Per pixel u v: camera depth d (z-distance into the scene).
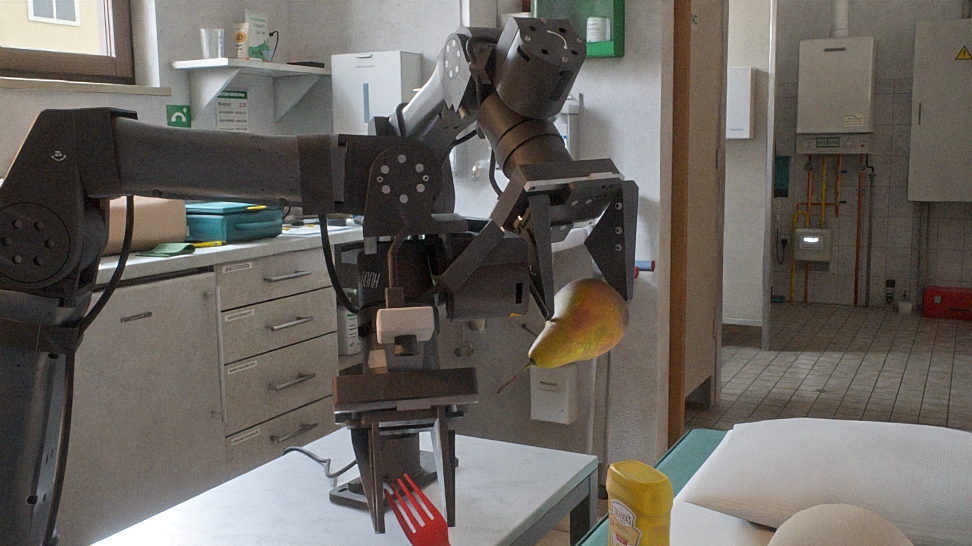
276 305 2.532
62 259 0.613
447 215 0.700
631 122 2.789
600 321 0.745
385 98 3.029
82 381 1.956
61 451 0.637
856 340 5.120
